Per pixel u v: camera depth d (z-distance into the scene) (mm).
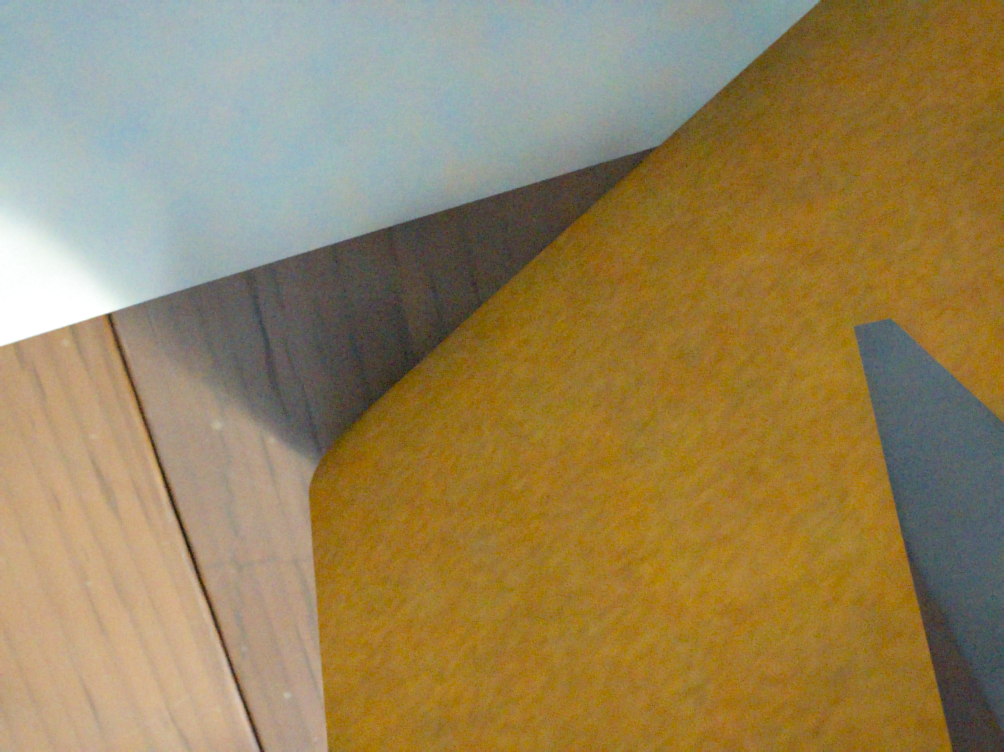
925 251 185
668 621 178
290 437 245
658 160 232
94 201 231
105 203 231
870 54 214
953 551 87
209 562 250
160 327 238
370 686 205
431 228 236
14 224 231
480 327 237
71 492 245
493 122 231
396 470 229
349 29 226
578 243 233
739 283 204
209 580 251
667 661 174
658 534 187
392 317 240
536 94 230
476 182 234
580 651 184
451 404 230
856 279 190
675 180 226
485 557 205
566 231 236
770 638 167
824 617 164
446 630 201
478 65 229
